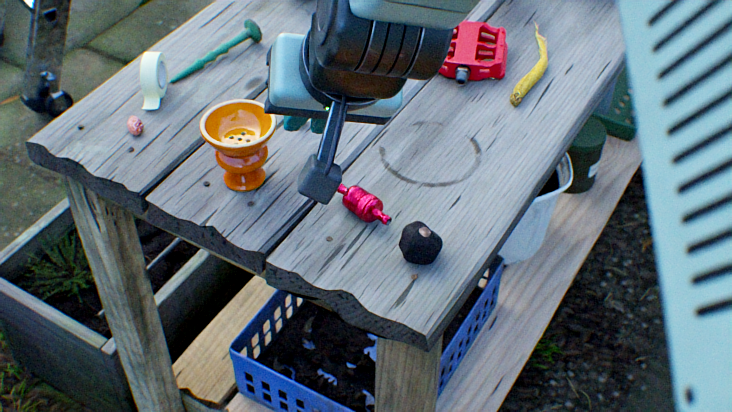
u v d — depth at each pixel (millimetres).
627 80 2083
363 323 872
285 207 952
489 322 1574
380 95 600
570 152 1738
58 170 1035
